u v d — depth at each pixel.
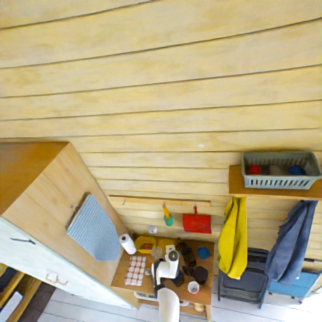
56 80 0.851
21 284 2.504
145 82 0.779
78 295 2.209
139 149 1.060
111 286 1.606
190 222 1.405
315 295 2.067
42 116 1.020
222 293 2.210
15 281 2.211
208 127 0.875
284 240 1.136
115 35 0.680
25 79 0.880
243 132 0.859
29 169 0.987
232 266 1.413
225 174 1.072
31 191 0.905
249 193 0.870
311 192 0.821
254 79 0.695
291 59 0.634
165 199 1.343
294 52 0.620
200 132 0.906
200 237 1.692
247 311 2.062
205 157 1.010
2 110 1.046
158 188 1.287
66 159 1.099
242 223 1.169
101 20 0.657
